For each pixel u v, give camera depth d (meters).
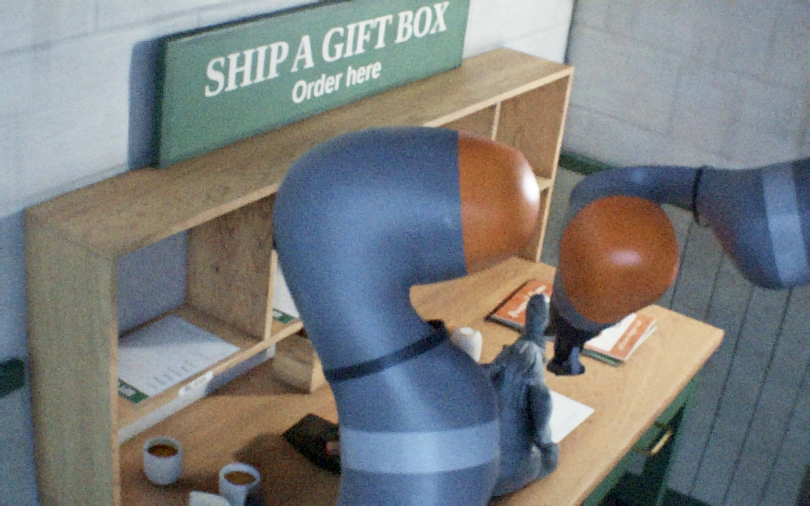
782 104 2.485
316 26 1.785
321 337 0.932
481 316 2.281
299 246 0.918
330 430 1.788
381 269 0.916
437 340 0.934
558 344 1.440
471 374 0.945
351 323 0.914
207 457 1.739
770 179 1.150
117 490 1.493
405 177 0.911
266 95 1.736
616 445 1.910
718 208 1.179
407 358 0.915
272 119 1.770
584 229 1.211
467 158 0.928
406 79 2.079
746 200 1.149
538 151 2.456
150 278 1.676
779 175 1.149
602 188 1.249
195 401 1.877
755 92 2.513
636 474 2.974
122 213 1.436
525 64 2.324
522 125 2.458
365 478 0.928
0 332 1.447
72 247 1.375
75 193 1.474
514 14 2.440
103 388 1.424
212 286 1.722
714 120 2.590
